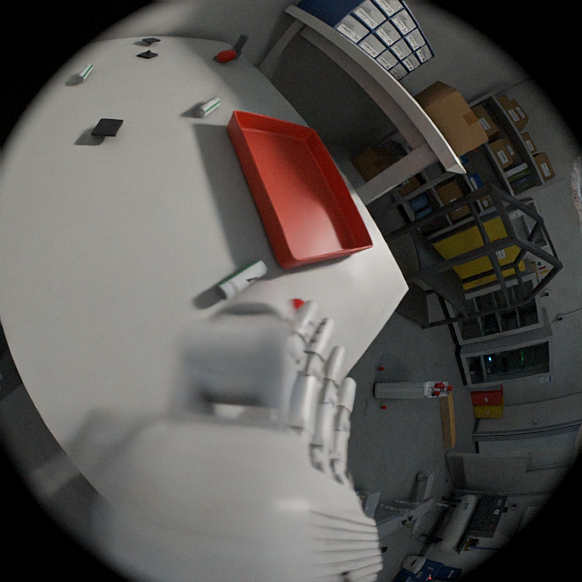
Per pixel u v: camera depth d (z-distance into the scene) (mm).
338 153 1265
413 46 366
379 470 1196
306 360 120
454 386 2190
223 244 206
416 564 959
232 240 213
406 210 2192
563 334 1494
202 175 209
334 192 320
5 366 293
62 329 110
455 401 2151
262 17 283
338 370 136
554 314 1564
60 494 310
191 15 199
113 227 149
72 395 103
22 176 89
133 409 129
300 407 95
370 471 1151
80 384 110
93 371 119
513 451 1972
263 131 276
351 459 1095
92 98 136
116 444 112
